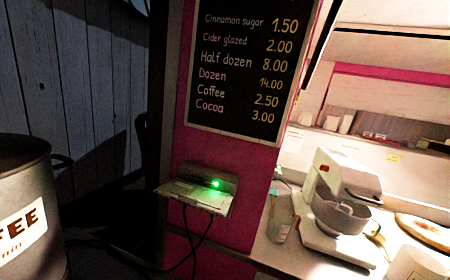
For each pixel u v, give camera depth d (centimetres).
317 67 184.9
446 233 73.5
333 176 57.5
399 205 90.6
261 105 36.0
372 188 50.1
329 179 59.9
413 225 78.0
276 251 53.4
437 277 42.5
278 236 54.5
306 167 178.6
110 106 153.8
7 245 20.2
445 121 167.6
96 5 123.6
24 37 93.1
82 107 130.8
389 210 92.2
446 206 152.0
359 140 157.8
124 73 159.9
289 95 34.1
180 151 48.6
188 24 39.3
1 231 19.4
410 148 150.9
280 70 33.4
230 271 54.5
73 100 123.7
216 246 52.0
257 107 36.4
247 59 34.6
